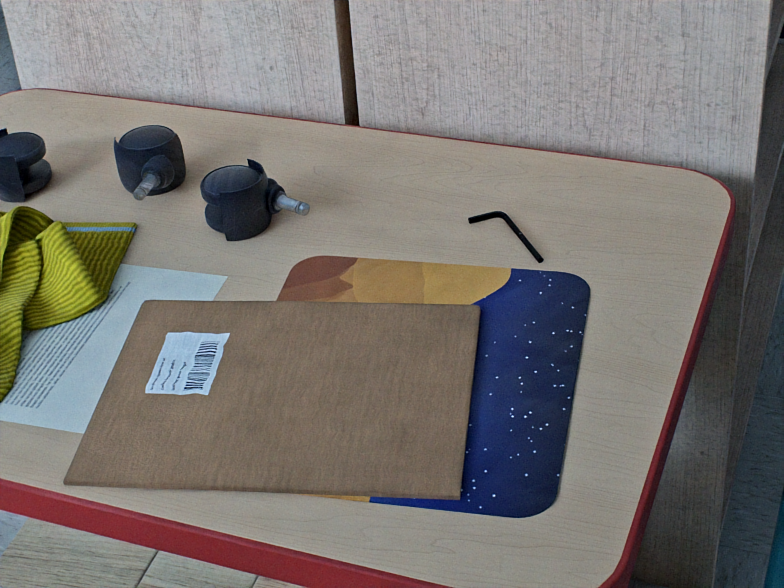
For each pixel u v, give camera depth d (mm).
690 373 1043
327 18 1368
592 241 1165
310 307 1105
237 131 1369
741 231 1333
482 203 1227
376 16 1346
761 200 1675
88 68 1516
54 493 954
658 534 1600
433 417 984
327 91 1418
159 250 1200
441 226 1200
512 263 1146
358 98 1409
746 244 1339
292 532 908
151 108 1423
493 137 1376
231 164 1315
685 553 1602
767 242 2075
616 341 1051
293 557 892
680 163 1316
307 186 1272
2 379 1056
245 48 1425
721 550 1688
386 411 993
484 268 1140
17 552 1241
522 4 1282
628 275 1121
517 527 897
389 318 1085
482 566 871
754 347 1871
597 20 1263
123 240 1209
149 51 1472
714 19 1221
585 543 881
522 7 1284
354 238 1194
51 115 1427
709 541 1578
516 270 1135
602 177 1249
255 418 997
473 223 1201
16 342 1089
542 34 1292
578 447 956
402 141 1329
